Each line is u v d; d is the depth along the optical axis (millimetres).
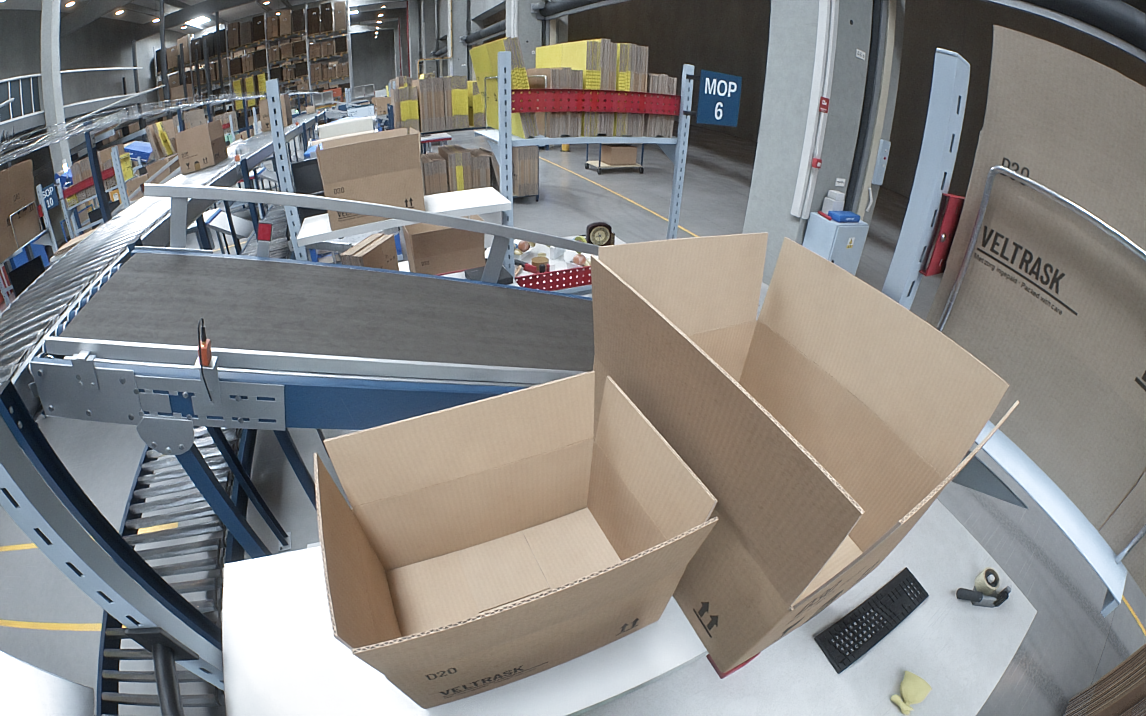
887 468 490
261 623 443
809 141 3557
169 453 748
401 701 394
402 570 533
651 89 1982
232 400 765
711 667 891
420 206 1754
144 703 797
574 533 593
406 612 484
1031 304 328
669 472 410
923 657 789
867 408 514
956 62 281
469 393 1000
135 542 1342
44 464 519
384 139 1521
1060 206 258
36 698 454
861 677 795
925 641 827
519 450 507
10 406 429
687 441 422
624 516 516
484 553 566
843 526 239
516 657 374
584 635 407
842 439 564
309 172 1800
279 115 1396
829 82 3142
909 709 659
